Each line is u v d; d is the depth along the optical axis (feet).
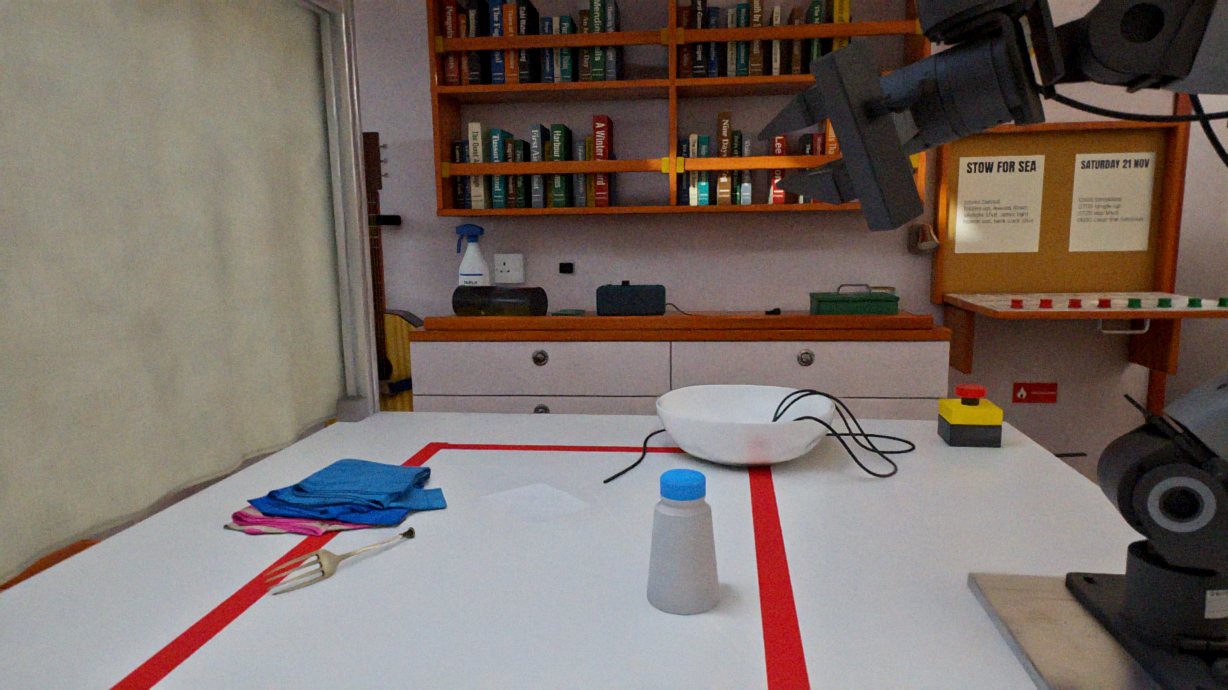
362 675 1.871
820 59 1.728
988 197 7.259
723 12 7.269
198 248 3.253
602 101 7.488
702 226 7.577
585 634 2.038
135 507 2.912
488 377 6.506
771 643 1.982
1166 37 1.637
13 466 2.450
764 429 3.196
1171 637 1.792
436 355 6.519
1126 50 1.660
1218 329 12.095
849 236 7.465
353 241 4.283
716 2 7.261
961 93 1.770
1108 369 7.431
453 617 2.138
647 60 7.394
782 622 2.084
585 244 7.707
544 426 4.154
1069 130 7.021
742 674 1.849
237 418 3.557
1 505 2.395
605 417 4.328
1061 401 7.514
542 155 7.149
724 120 6.891
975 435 3.655
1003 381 7.535
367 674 1.874
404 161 7.750
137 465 2.915
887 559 2.465
